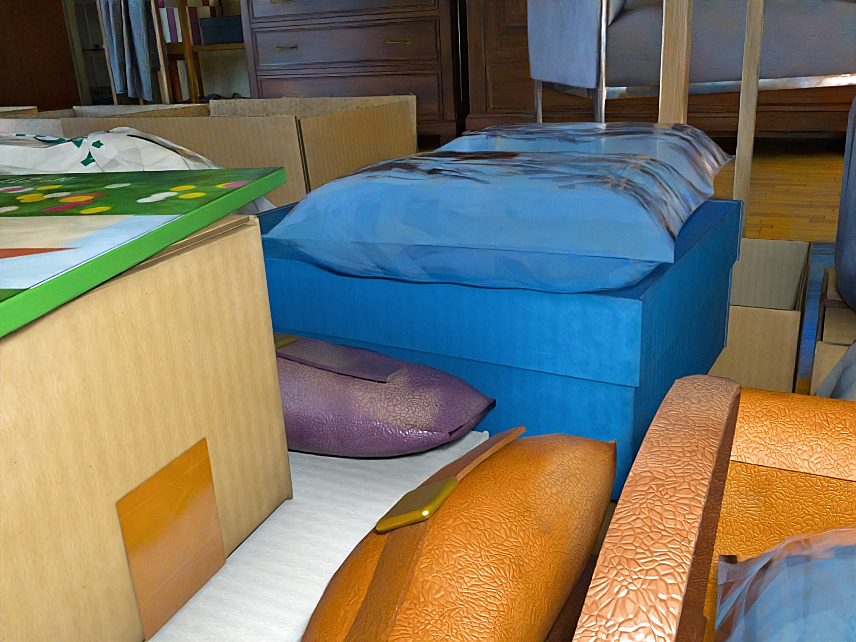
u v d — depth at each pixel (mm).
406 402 370
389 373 379
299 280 471
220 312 306
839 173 2267
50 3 4456
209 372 303
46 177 403
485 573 257
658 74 1726
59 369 235
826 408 316
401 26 3121
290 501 369
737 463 319
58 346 234
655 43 1701
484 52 2895
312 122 776
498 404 430
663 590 140
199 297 294
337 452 382
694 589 324
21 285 209
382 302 445
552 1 1991
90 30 5063
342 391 376
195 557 303
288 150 763
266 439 344
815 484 308
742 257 849
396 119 921
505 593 253
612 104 2744
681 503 157
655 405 433
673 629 135
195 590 304
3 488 220
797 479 310
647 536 150
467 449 409
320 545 335
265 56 3455
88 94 4788
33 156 572
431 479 297
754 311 634
